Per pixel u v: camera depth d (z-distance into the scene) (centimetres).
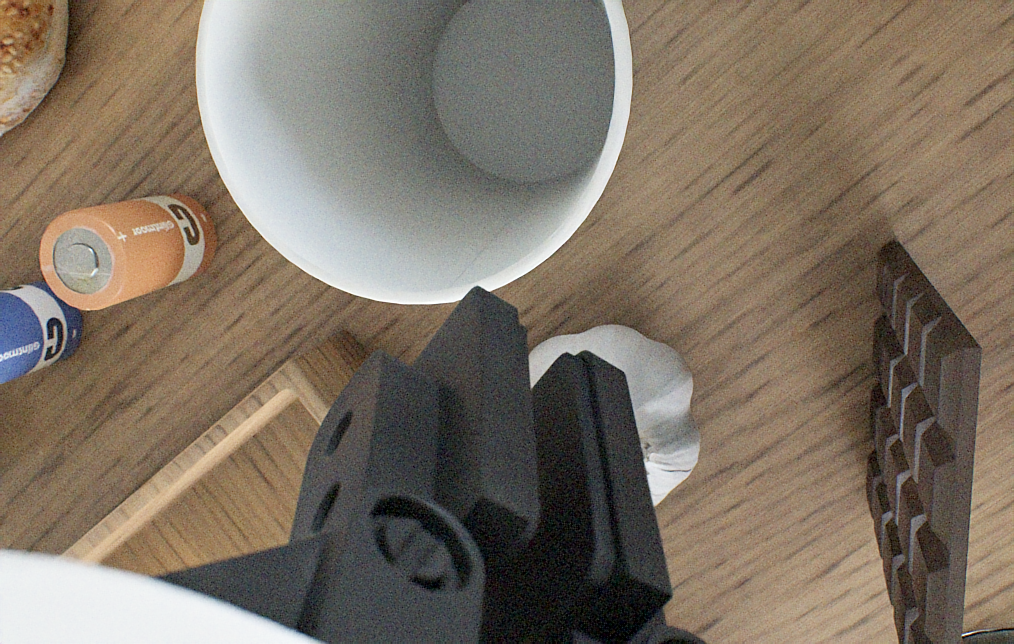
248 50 21.4
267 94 22.2
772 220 29.2
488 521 9.3
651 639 9.6
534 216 24.5
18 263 34.7
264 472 33.4
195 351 33.9
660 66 29.1
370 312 32.3
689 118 29.2
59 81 33.1
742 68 28.6
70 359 35.0
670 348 28.6
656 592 9.8
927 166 28.1
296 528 11.1
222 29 20.5
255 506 33.7
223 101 20.8
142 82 32.5
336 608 7.6
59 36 31.5
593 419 11.8
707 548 31.4
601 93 29.0
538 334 31.3
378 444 10.3
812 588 30.9
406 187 26.0
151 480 30.6
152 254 29.5
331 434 11.8
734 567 31.3
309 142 23.5
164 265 30.2
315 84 24.0
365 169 25.1
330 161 23.9
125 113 32.8
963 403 17.3
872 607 30.6
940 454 18.2
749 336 29.9
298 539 10.8
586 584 9.9
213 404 34.1
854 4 27.7
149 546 34.8
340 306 32.5
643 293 30.4
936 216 28.2
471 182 28.6
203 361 33.9
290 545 8.6
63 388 35.2
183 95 32.3
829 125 28.4
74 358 34.9
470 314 12.2
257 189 21.1
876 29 27.7
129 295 29.3
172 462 30.4
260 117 21.9
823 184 28.7
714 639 31.9
